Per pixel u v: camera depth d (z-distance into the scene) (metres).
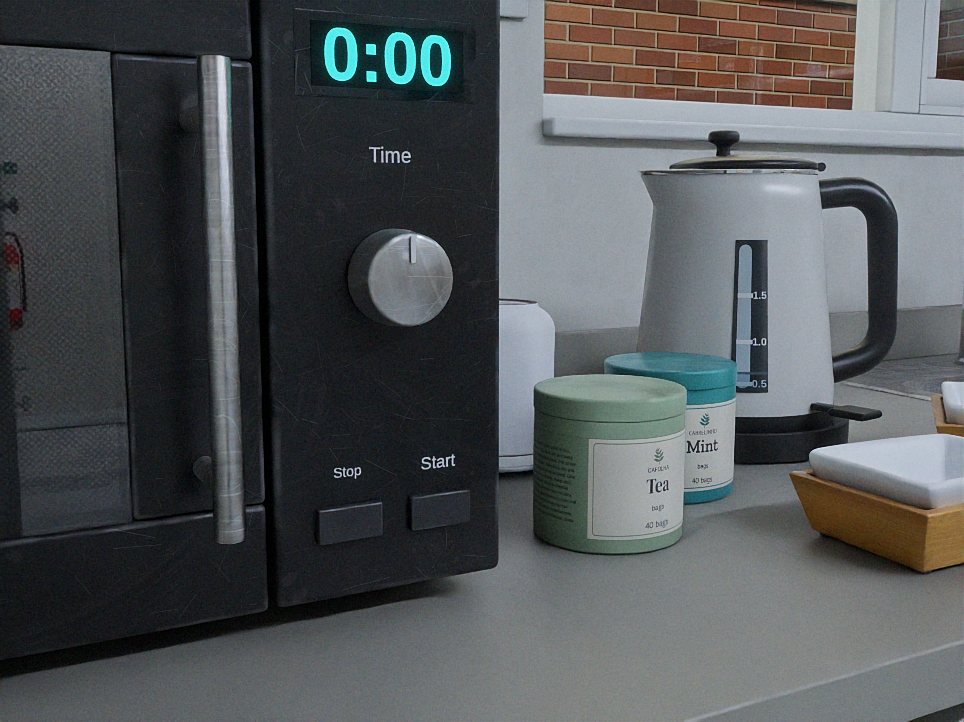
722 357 0.713
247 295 0.436
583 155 1.048
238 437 0.397
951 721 0.524
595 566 0.557
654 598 0.512
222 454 0.395
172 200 0.417
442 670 0.434
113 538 0.423
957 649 0.462
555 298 1.054
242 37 0.422
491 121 0.479
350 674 0.430
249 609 0.454
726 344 0.776
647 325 0.825
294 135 0.437
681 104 1.256
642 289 1.103
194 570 0.440
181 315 0.424
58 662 0.441
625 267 1.089
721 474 0.676
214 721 0.392
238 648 0.455
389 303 0.442
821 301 0.798
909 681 0.450
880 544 0.561
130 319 0.415
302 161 0.440
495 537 0.508
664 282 0.807
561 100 1.178
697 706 0.403
